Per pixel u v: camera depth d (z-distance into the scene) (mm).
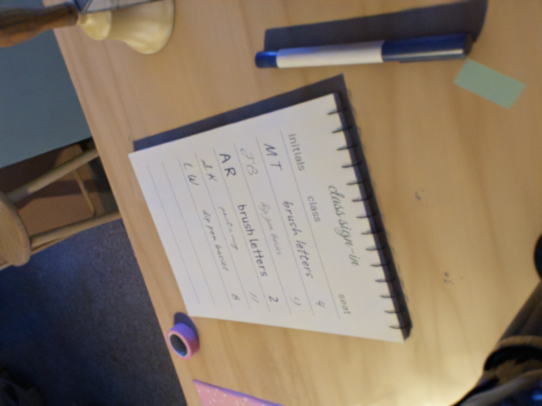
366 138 354
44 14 383
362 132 354
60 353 3713
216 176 459
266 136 402
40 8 384
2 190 1983
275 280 461
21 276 3626
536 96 280
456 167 322
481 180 315
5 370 4915
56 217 2129
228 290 515
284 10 358
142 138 525
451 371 385
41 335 3837
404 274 377
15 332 4239
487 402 195
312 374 491
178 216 522
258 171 422
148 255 608
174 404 2795
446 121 315
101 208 2268
